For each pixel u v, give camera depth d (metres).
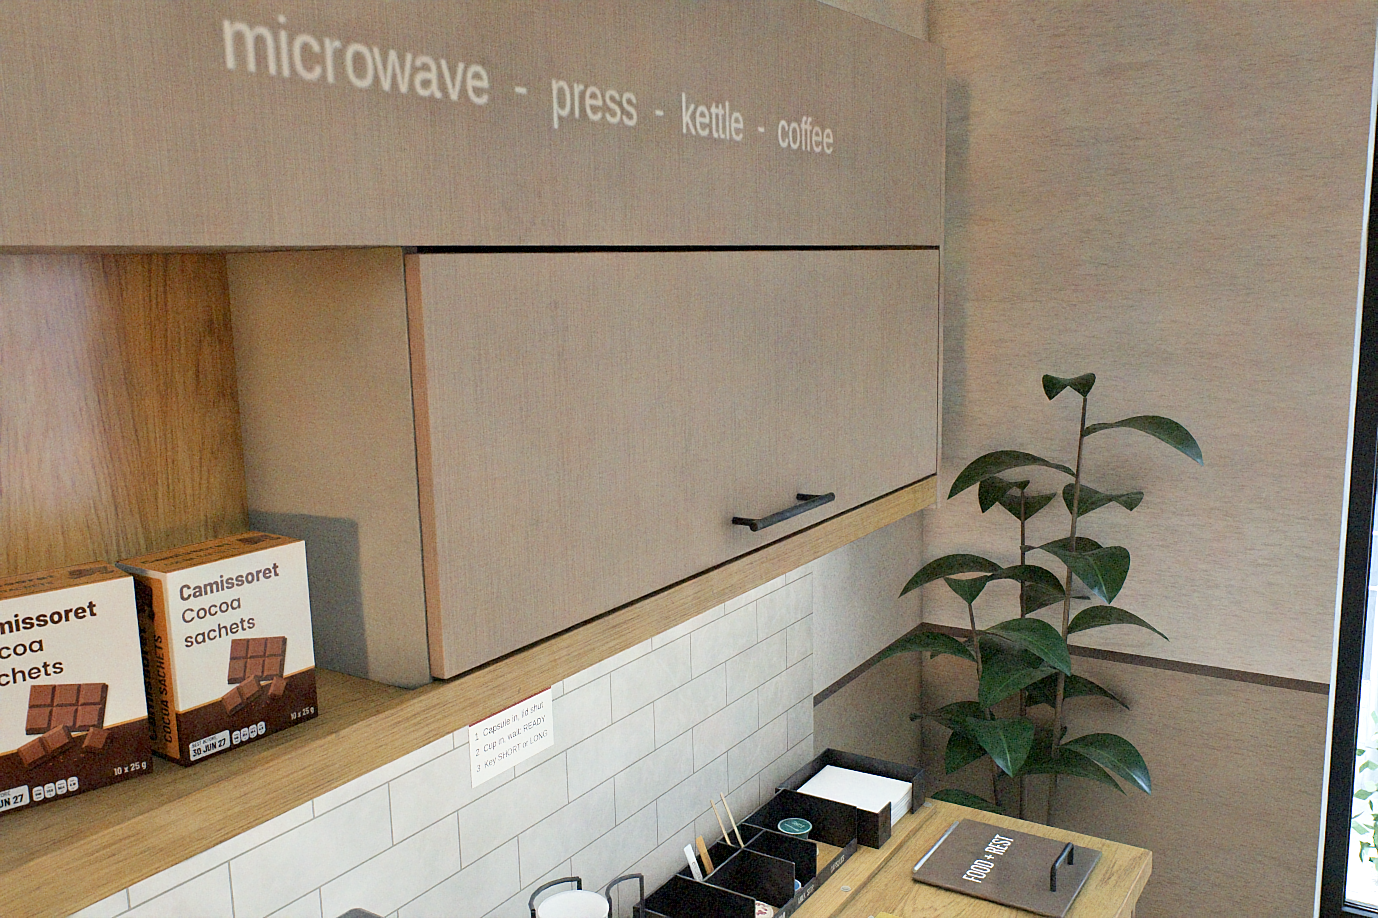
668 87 1.218
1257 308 2.150
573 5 1.083
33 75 0.686
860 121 1.599
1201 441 2.238
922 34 2.378
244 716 0.917
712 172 1.300
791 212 1.456
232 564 0.898
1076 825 2.489
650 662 1.695
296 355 1.047
